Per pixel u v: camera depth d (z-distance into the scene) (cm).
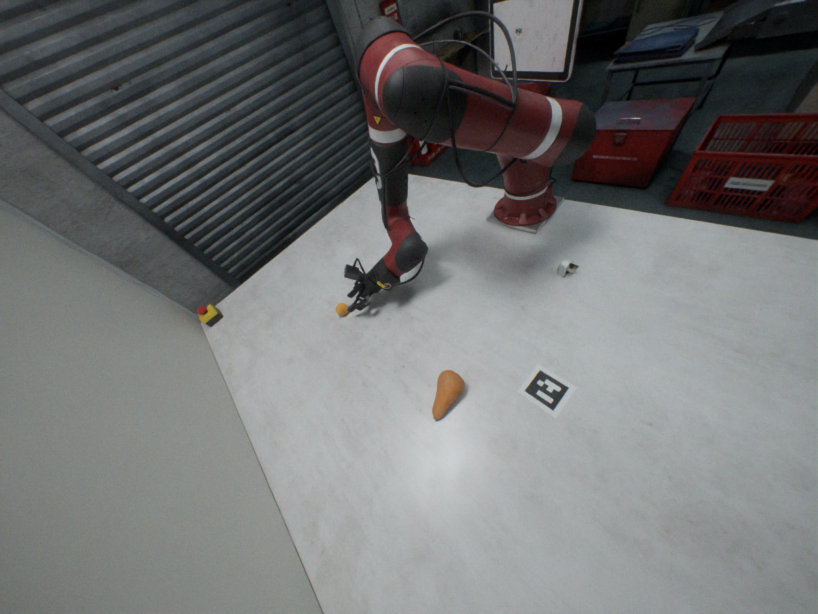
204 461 55.4
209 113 177.8
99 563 30.7
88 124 146.6
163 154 170.2
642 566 39.8
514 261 82.9
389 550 50.3
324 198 257.1
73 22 131.1
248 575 43.1
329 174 250.3
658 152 164.7
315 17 195.5
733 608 35.4
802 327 50.8
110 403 49.2
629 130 166.2
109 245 174.9
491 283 80.6
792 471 40.7
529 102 43.5
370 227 121.8
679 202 164.9
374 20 41.2
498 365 64.9
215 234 207.8
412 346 76.0
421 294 87.0
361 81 46.7
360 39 42.3
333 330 89.8
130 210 174.8
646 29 203.9
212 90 174.2
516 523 47.0
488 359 66.6
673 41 165.3
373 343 81.1
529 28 56.6
